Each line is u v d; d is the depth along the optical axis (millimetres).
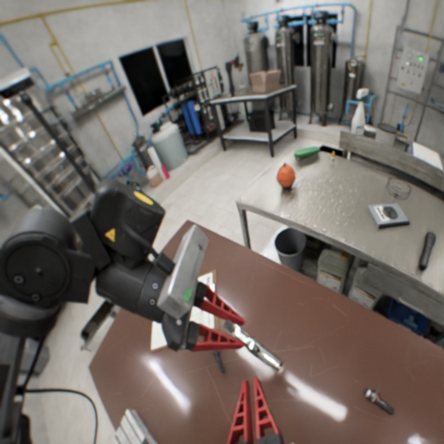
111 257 119
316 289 636
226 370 510
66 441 716
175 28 1474
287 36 1836
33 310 59
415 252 631
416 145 992
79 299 94
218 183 2261
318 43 1781
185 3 1333
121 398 432
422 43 1500
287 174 725
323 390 489
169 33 1452
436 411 439
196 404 458
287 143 2797
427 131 2444
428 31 1340
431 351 526
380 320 581
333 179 841
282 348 545
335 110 3028
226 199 2060
